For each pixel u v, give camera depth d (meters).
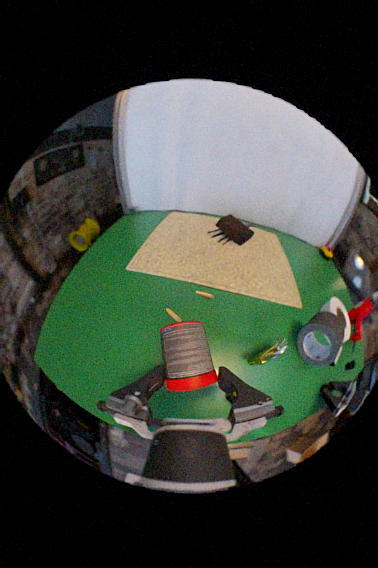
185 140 0.279
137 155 0.327
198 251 0.373
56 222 1.090
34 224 0.667
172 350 0.151
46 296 0.988
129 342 0.212
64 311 0.227
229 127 0.195
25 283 0.719
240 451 0.154
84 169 1.087
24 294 0.699
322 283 0.343
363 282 0.317
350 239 0.928
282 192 0.386
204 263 0.343
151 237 0.411
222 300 0.281
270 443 0.284
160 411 0.140
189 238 0.413
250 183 0.409
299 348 0.202
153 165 0.383
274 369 0.186
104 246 0.388
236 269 0.337
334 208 0.291
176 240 0.403
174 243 0.392
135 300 0.268
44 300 0.947
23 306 0.664
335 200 0.252
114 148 0.246
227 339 0.228
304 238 0.545
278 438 0.299
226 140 0.256
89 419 0.719
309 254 0.461
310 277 0.355
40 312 0.834
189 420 0.055
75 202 1.335
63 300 0.245
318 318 0.169
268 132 0.160
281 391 0.153
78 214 1.537
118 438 0.329
